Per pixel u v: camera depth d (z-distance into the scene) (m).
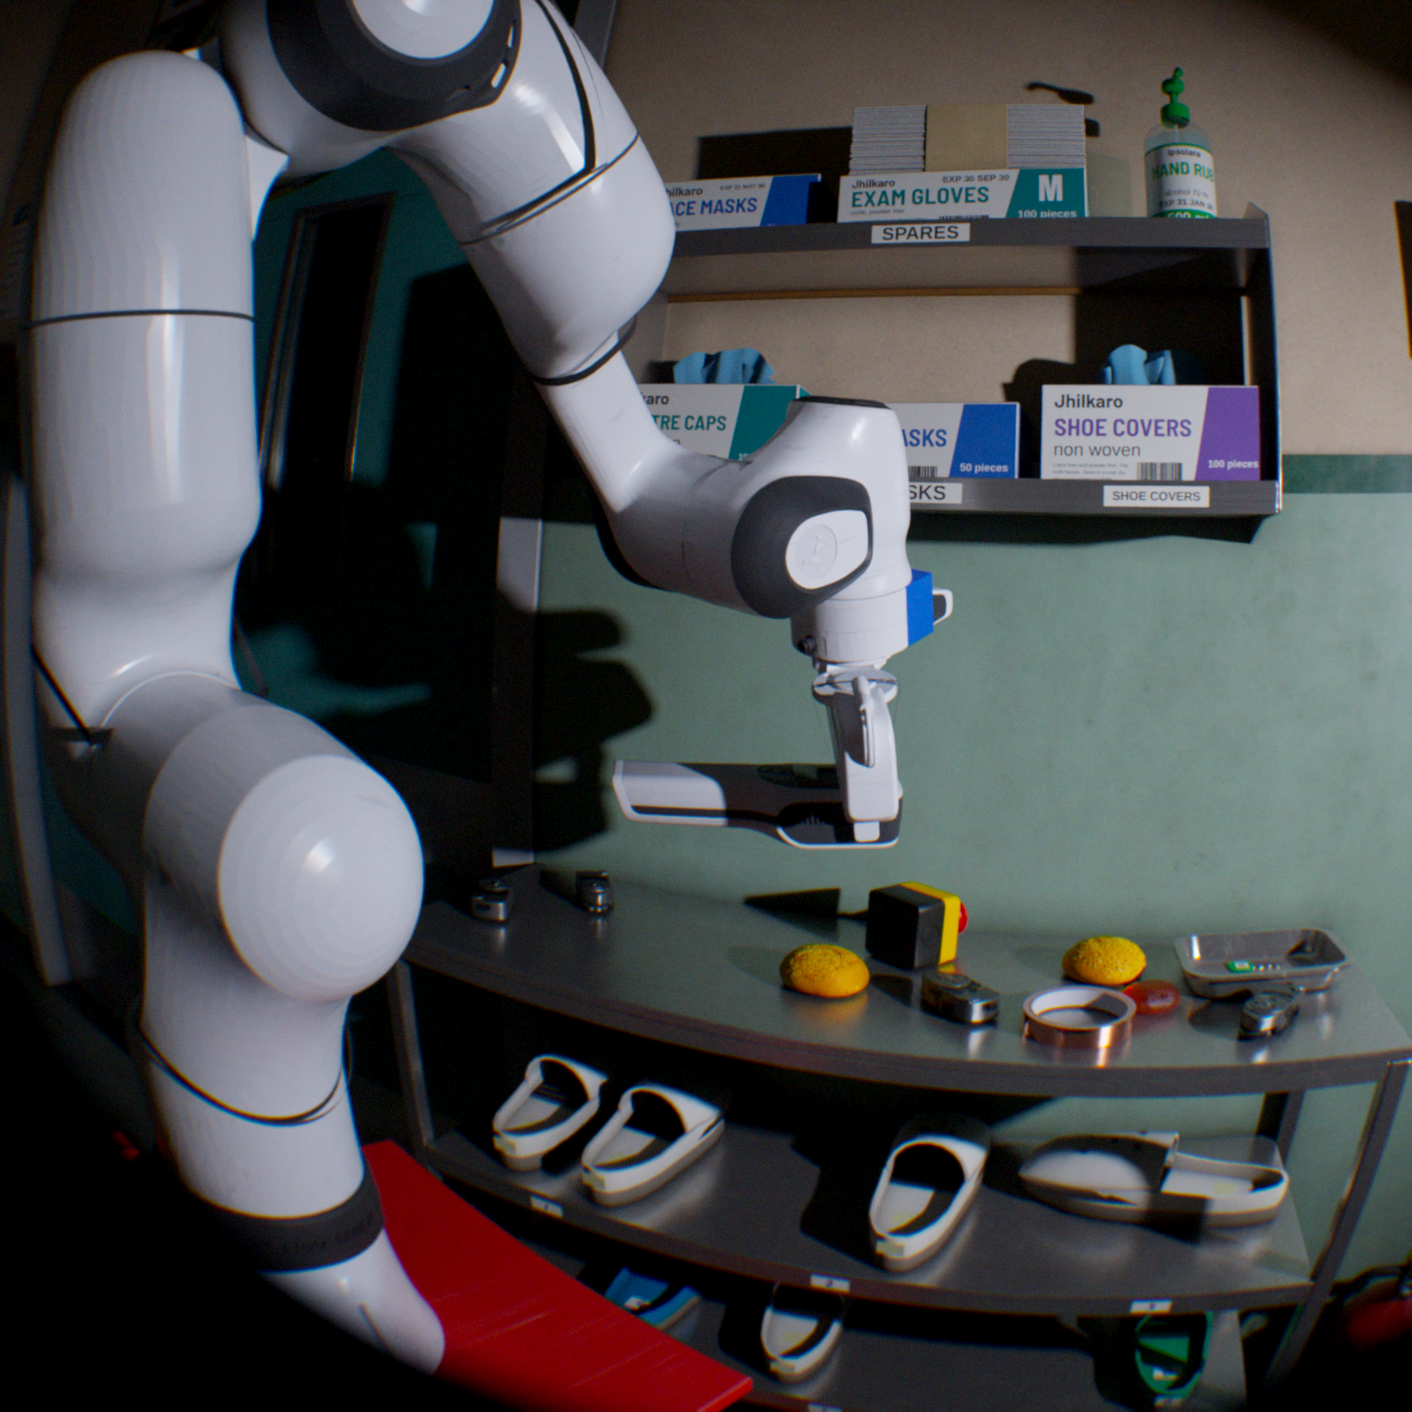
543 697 1.041
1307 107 0.979
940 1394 0.541
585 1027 0.956
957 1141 0.708
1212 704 0.889
